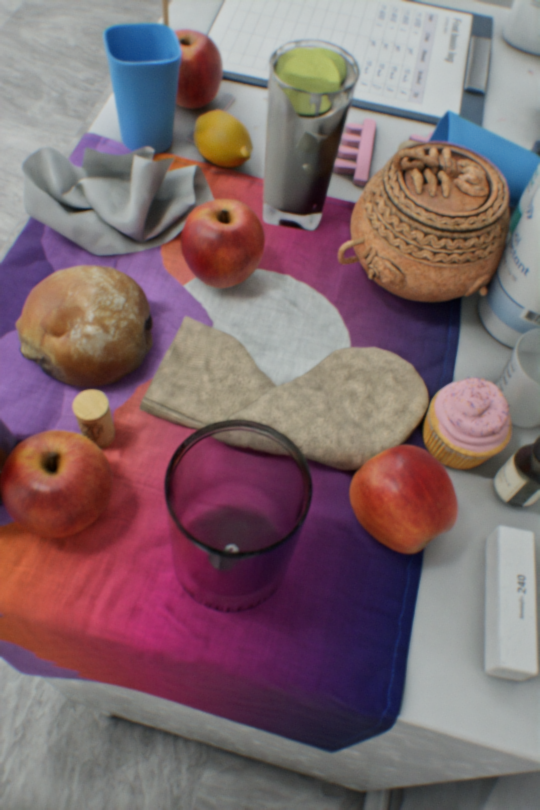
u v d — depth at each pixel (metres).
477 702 0.436
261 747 0.903
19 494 0.417
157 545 0.470
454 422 0.487
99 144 0.669
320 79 0.522
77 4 2.258
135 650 0.448
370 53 0.781
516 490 0.486
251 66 0.750
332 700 0.429
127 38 0.620
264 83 0.738
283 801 1.137
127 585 0.453
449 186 0.520
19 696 1.186
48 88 2.027
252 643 0.439
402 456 0.444
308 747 0.764
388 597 0.465
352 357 0.551
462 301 0.607
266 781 1.149
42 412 0.515
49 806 1.107
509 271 0.536
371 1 0.837
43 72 2.063
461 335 0.587
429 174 0.523
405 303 0.599
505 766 0.528
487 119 0.743
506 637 0.433
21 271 0.581
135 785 1.131
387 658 0.442
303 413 0.499
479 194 0.523
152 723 1.036
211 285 0.574
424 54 0.788
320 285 0.602
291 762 0.968
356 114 0.730
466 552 0.487
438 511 0.432
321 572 0.470
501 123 0.742
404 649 0.447
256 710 0.524
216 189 0.653
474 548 0.489
